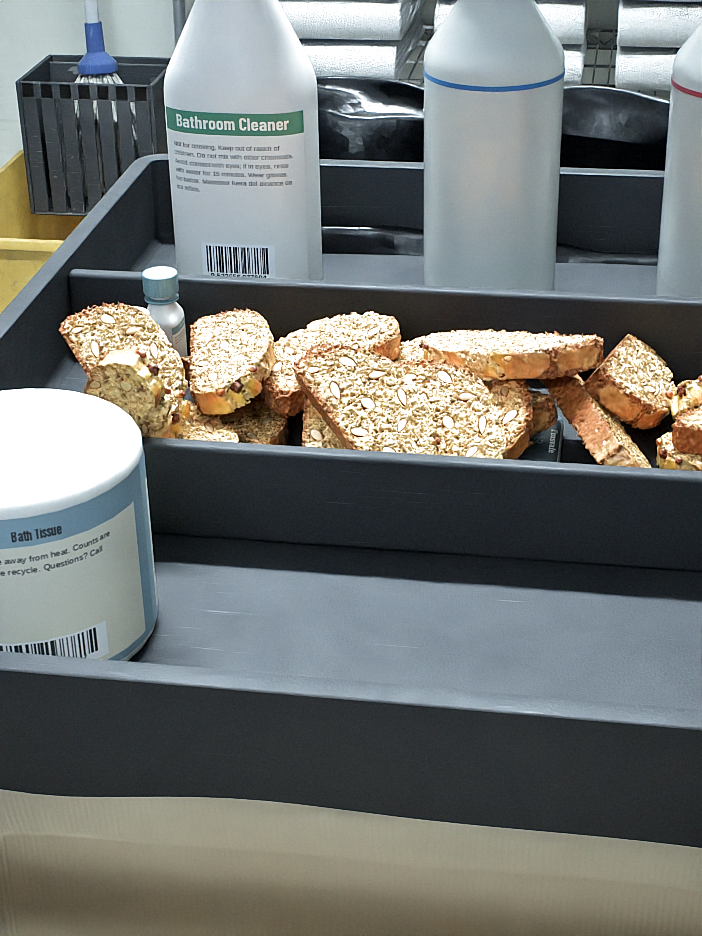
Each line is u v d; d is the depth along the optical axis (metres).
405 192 1.156
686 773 0.605
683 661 0.732
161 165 1.177
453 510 0.800
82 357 0.879
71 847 0.657
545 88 0.989
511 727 0.608
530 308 0.969
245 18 1.006
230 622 0.766
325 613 0.771
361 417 0.834
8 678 0.636
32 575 0.684
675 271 1.019
